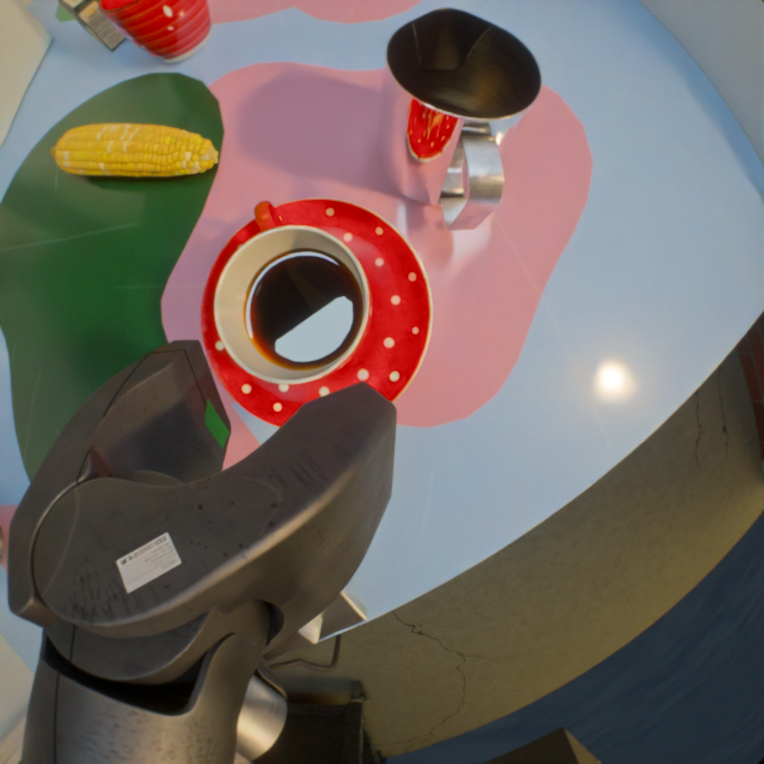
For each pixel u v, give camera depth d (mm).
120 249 250
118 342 257
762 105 172
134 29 161
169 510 78
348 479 93
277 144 241
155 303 254
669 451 1005
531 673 1101
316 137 240
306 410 110
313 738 932
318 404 113
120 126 200
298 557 88
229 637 79
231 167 243
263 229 183
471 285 250
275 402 245
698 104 223
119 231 248
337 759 948
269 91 236
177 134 206
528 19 222
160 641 64
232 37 228
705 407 989
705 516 1030
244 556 72
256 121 239
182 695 91
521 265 248
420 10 224
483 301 251
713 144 228
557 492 264
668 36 212
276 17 226
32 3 200
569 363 254
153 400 123
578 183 240
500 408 258
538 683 1108
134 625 58
